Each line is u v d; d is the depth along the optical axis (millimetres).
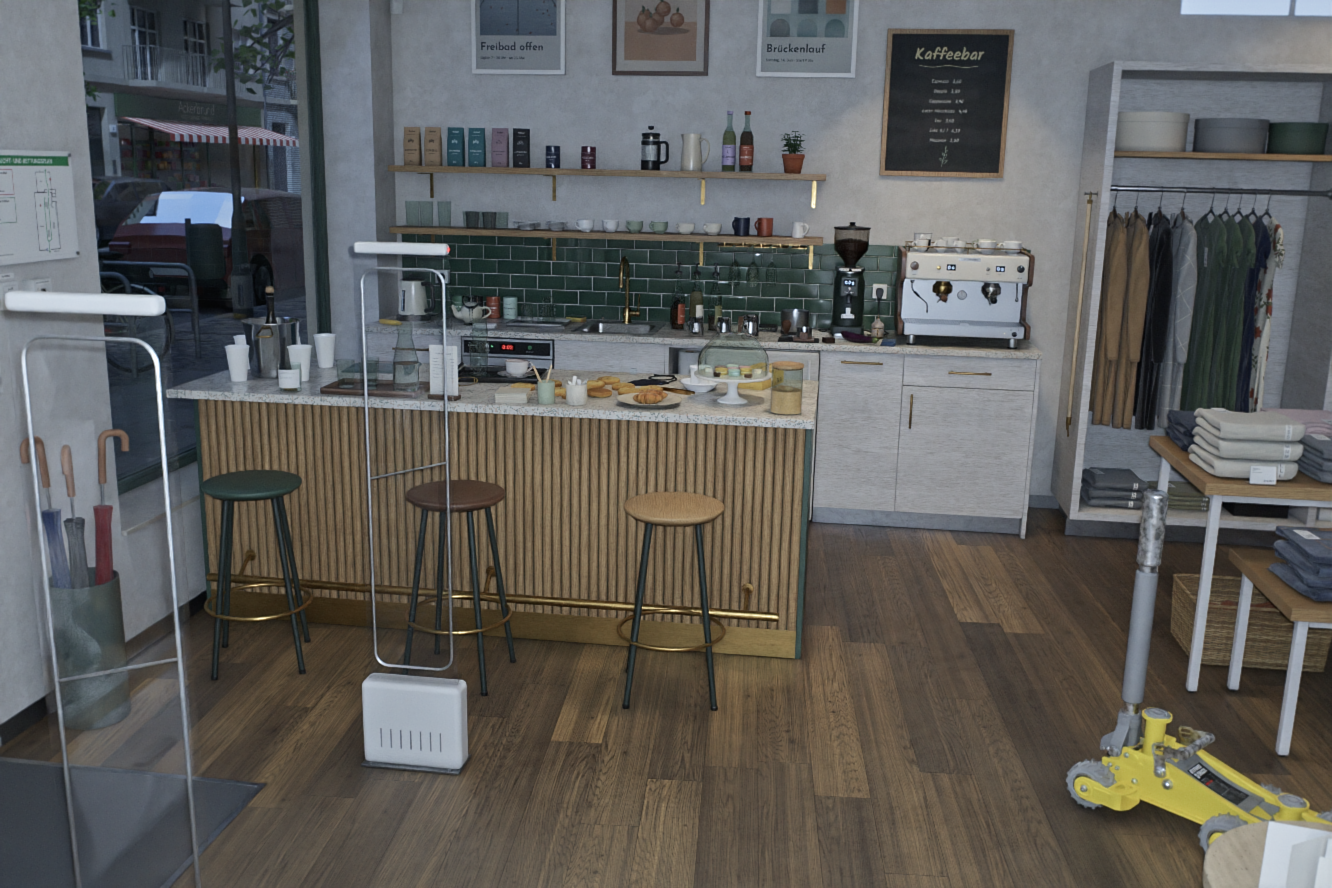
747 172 6029
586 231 6295
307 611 4605
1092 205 5701
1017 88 5986
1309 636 4299
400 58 6384
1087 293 5716
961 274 5738
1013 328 5698
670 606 4263
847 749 3689
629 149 6322
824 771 3550
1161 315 5621
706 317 6453
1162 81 5866
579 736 3737
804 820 3278
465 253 6561
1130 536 5913
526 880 2974
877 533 5916
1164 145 5586
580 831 3200
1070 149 6014
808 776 3518
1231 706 4040
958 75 5991
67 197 3732
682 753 3642
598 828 3217
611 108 6288
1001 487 5837
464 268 6581
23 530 3635
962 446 5820
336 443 4425
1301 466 4126
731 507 4269
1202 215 5977
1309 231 5854
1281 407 6108
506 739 3707
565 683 4120
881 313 6318
